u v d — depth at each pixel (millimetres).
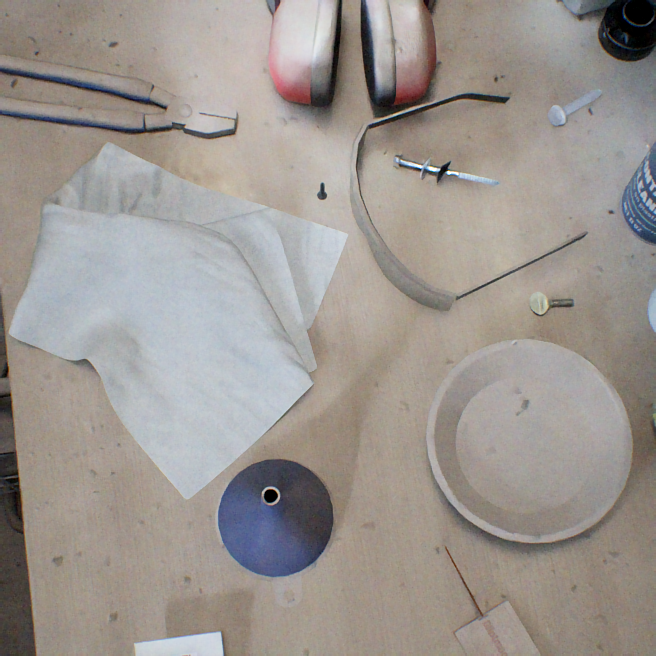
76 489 823
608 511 824
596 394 821
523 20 944
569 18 945
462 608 802
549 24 944
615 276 878
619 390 851
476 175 883
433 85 925
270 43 867
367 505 822
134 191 877
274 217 887
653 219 848
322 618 798
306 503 782
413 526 818
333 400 845
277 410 834
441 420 812
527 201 896
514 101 922
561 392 835
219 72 926
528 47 937
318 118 915
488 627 792
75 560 808
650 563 813
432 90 924
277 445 835
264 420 836
